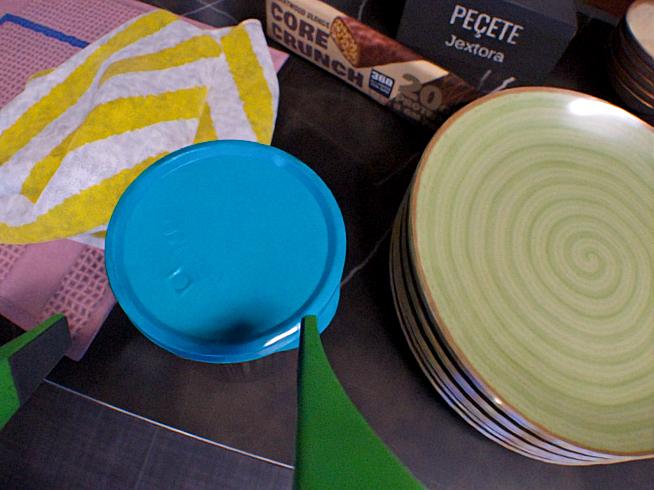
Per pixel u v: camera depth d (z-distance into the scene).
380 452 0.083
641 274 0.269
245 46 0.363
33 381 0.127
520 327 0.246
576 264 0.266
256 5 0.412
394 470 0.078
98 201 0.267
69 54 0.363
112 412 1.073
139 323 0.186
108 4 0.394
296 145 0.349
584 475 0.268
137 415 0.258
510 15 0.356
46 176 0.281
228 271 0.204
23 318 0.269
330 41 0.346
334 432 0.089
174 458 1.048
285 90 0.371
